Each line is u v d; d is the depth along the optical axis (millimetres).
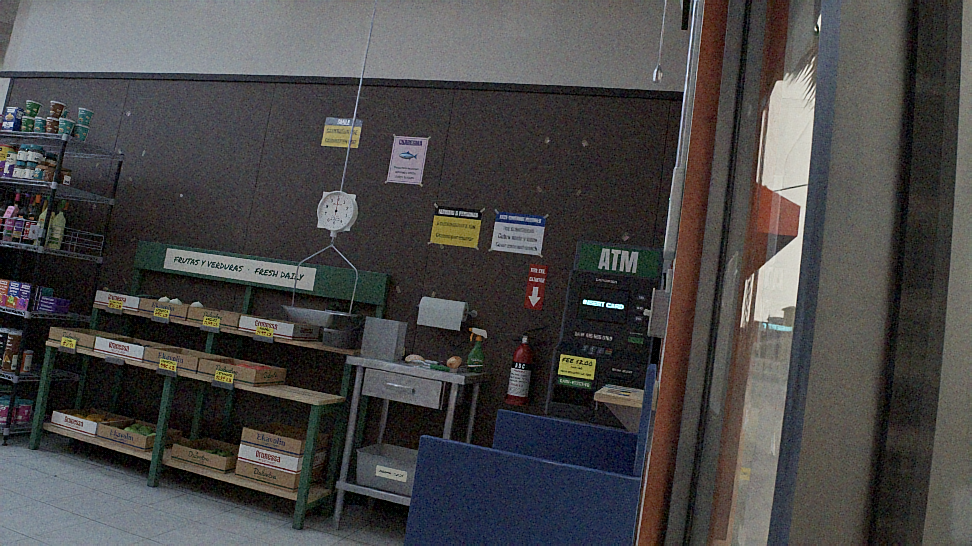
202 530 2761
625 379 2821
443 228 3608
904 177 268
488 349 3453
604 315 2991
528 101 3577
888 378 258
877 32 279
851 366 265
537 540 816
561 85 3526
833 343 268
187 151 4149
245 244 3937
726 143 1263
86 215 4311
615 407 1385
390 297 3639
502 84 3617
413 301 3600
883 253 267
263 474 3141
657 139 3363
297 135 3941
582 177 3441
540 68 3584
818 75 322
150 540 2549
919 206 258
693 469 1194
